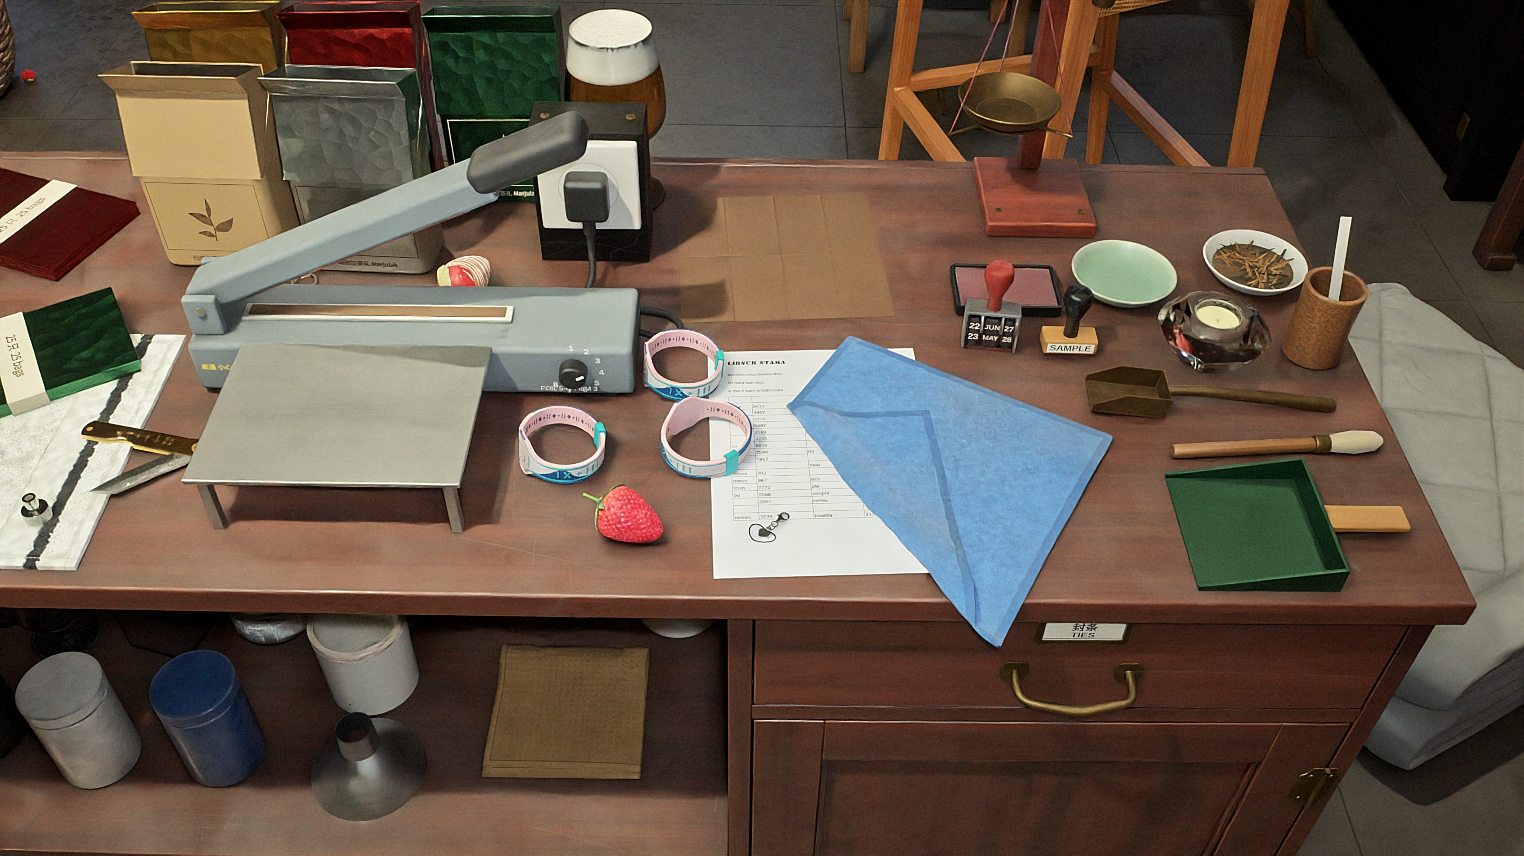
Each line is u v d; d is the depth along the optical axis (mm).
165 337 1066
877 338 1085
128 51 3175
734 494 954
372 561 904
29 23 3278
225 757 1189
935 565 894
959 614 897
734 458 957
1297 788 1076
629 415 1014
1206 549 922
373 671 1230
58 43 3202
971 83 1102
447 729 1269
